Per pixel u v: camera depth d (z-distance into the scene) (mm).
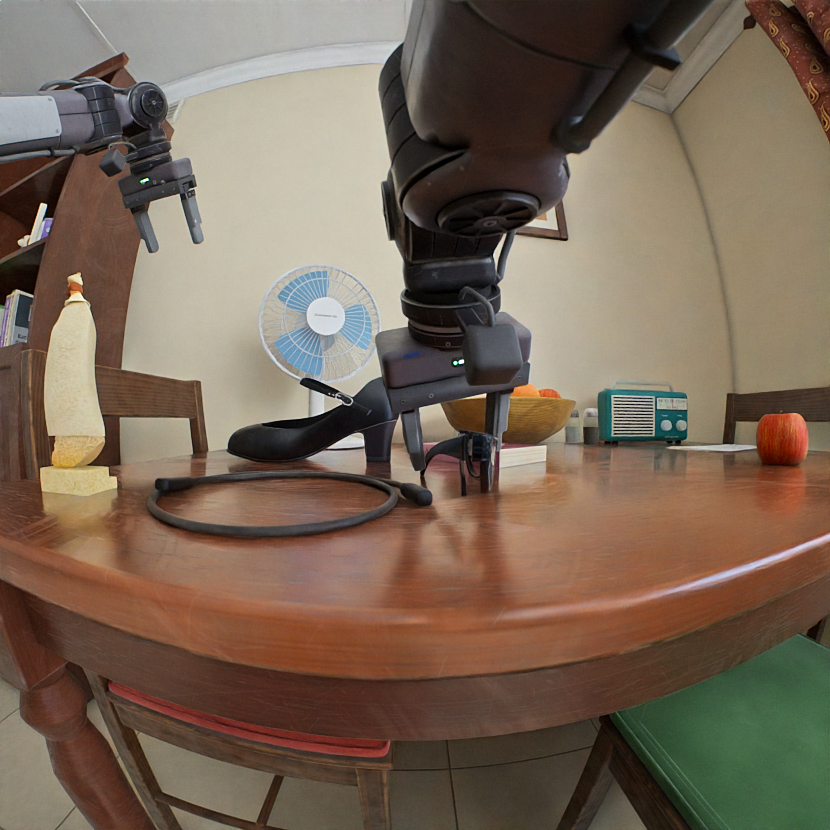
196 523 136
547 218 872
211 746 260
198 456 448
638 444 725
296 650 81
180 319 875
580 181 881
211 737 252
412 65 69
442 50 52
